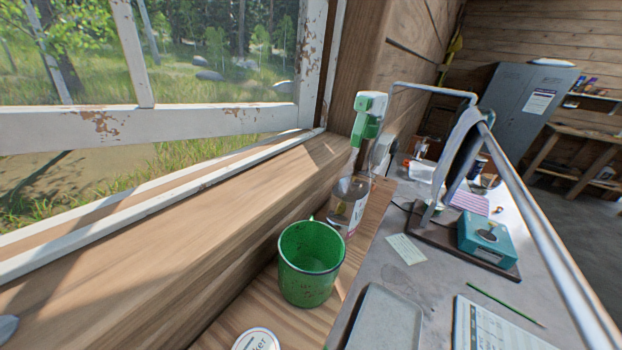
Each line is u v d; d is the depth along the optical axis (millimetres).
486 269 603
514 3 2664
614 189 2697
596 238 2254
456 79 3461
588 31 2632
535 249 702
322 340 250
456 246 646
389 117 857
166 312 193
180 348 229
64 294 159
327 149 460
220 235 223
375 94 251
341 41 467
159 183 299
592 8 2388
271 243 331
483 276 583
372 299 488
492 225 667
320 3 423
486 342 429
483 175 1061
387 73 580
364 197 337
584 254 2014
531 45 2913
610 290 1683
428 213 679
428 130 3949
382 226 713
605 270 1865
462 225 677
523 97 2830
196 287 216
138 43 316
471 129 395
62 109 310
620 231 2422
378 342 414
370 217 456
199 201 266
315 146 467
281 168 364
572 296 66
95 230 198
